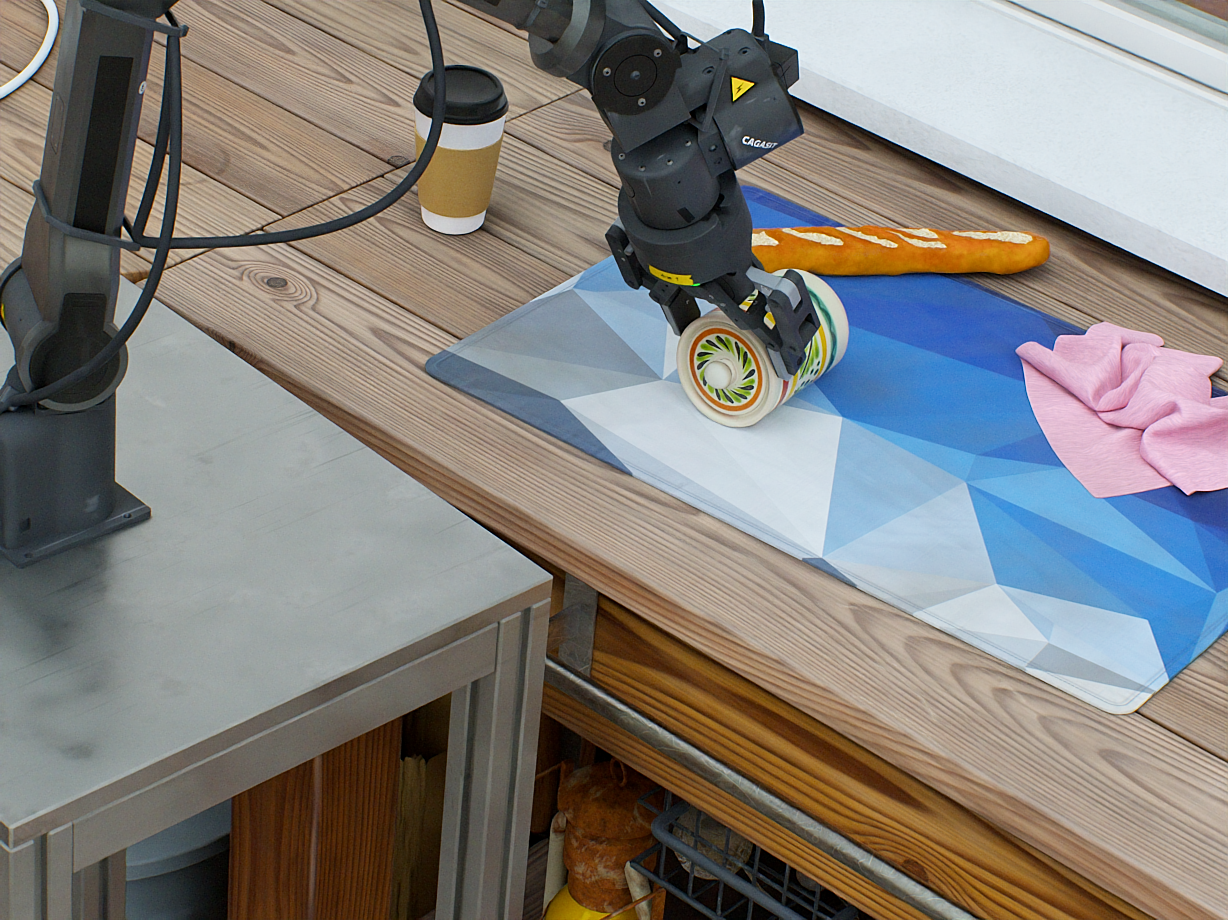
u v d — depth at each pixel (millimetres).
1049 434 2239
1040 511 2161
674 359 2281
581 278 2363
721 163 2045
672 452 2183
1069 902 1956
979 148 2480
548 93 2605
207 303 2296
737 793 2020
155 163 1891
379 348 2266
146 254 2345
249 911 2583
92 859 1839
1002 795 1922
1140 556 2127
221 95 2556
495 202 2451
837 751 2043
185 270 2331
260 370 2248
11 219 2370
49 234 1912
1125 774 1940
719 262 2078
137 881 2729
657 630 2115
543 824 2772
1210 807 1921
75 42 1865
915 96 2525
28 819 1787
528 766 2083
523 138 2539
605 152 2531
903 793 2018
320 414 2145
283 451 2106
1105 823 1901
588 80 1980
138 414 2127
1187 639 2055
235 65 2600
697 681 2107
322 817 2490
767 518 2128
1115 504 2176
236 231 2383
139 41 1864
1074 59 2547
